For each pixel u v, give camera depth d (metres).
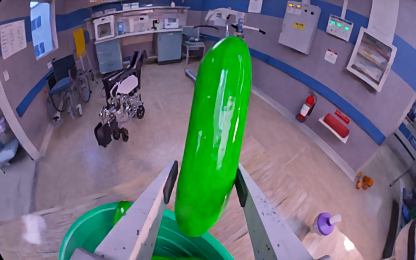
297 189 0.363
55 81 1.202
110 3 1.779
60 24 1.129
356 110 1.108
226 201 0.076
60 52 1.412
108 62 2.327
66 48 1.642
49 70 1.122
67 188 0.785
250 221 0.057
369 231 0.677
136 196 0.297
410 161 1.230
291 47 1.542
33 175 0.645
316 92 1.557
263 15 1.772
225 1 2.286
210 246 0.192
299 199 0.338
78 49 1.948
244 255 0.227
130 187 0.310
